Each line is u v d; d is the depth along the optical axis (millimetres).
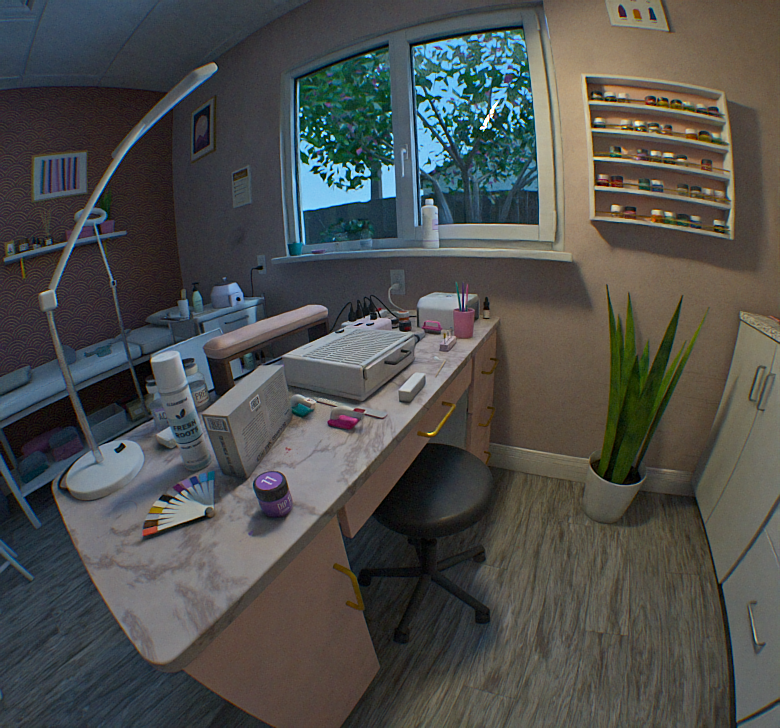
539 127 1021
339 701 493
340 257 1485
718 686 378
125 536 314
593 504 1166
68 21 471
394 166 1351
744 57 465
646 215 951
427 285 1454
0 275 993
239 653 270
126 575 259
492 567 1052
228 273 2020
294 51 1266
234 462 446
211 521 368
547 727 479
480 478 792
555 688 587
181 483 433
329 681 453
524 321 1319
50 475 1063
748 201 723
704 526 971
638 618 724
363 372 682
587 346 1232
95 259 1620
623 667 584
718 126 671
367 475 492
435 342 1038
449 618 873
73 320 1543
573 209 1080
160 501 382
